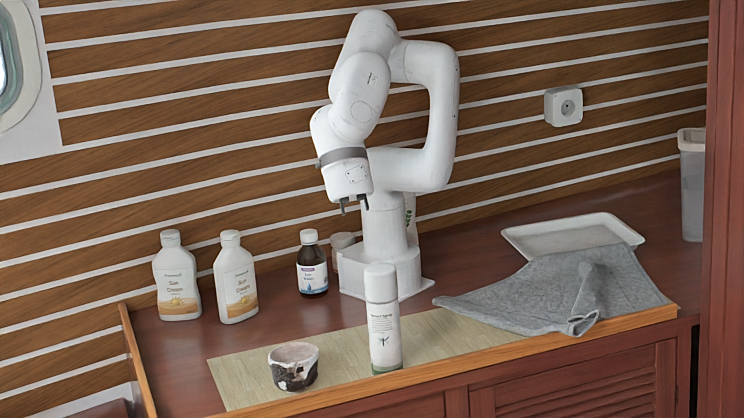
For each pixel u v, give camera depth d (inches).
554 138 100.30
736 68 71.43
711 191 76.08
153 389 68.44
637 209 100.03
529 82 96.70
